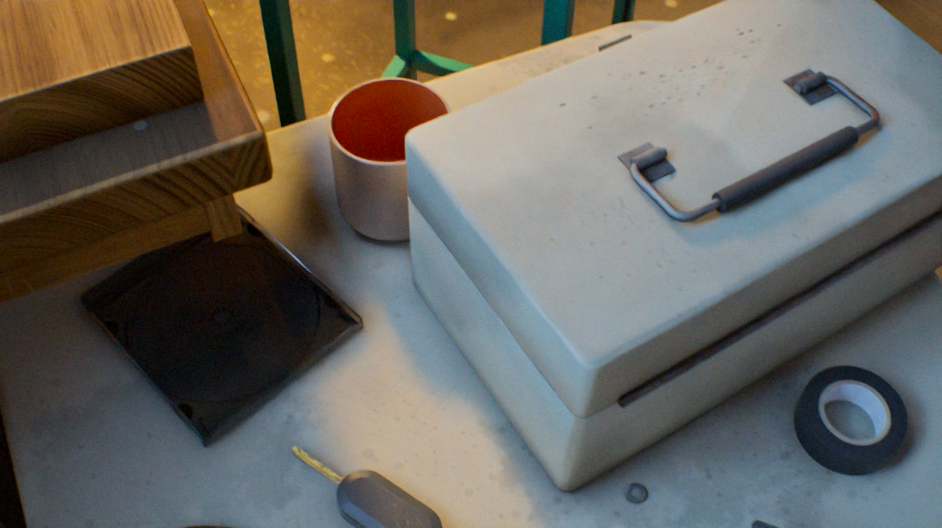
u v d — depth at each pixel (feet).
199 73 1.808
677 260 1.668
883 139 1.853
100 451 1.928
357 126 2.262
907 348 2.112
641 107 1.886
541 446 1.872
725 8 2.074
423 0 6.626
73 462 1.911
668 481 1.918
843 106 1.904
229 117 1.741
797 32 2.034
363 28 6.441
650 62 1.963
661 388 1.763
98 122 1.699
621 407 1.720
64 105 1.642
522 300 1.653
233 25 6.444
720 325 1.708
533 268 1.652
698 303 1.617
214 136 1.713
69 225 1.665
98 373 2.035
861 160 1.818
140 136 1.710
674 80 1.934
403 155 2.379
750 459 1.949
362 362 2.067
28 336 2.084
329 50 6.307
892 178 1.793
